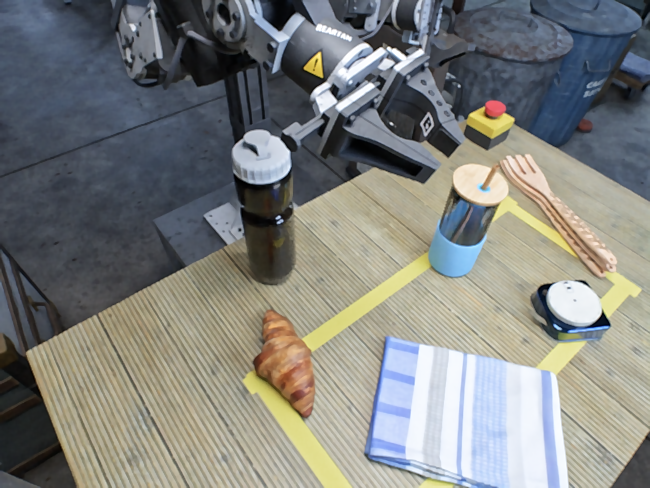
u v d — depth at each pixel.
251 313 0.626
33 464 1.139
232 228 1.090
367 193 0.801
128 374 0.560
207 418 0.527
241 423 0.525
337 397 0.550
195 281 0.660
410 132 1.473
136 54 0.460
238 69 0.374
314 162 2.048
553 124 2.070
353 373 0.571
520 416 0.527
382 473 0.493
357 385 0.561
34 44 2.758
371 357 0.587
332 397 0.550
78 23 2.976
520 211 0.782
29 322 1.086
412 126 1.451
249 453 0.503
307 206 0.773
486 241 0.732
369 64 0.308
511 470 0.482
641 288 0.677
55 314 1.399
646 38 3.121
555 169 0.865
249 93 0.804
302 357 0.535
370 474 0.492
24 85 2.429
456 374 0.562
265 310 0.630
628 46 2.223
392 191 0.806
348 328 0.615
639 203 0.808
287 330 0.566
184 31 0.366
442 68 1.249
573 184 0.837
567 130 2.118
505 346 0.604
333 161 2.058
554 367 0.585
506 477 0.475
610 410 0.548
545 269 0.696
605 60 1.814
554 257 0.713
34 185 1.889
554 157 0.891
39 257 1.630
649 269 0.703
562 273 0.692
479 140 0.897
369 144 0.309
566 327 0.596
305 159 2.061
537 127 2.107
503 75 1.594
